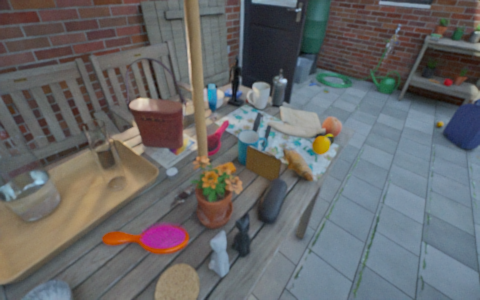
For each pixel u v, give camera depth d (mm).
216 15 2233
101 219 570
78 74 1136
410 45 3168
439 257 1347
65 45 1424
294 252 1340
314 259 1311
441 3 2804
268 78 2740
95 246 537
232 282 480
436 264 1313
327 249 1363
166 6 1801
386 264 1302
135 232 565
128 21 1666
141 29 1763
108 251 524
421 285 1218
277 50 2499
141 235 527
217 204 521
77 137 1203
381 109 2914
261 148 857
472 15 2672
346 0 3473
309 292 1171
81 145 1728
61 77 1091
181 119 795
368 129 2502
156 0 1771
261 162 712
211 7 2156
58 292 439
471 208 1656
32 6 1244
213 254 481
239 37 2728
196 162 547
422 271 1278
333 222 1517
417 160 2089
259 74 2816
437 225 1527
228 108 1119
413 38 3116
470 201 1710
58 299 436
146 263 506
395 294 1178
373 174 1914
